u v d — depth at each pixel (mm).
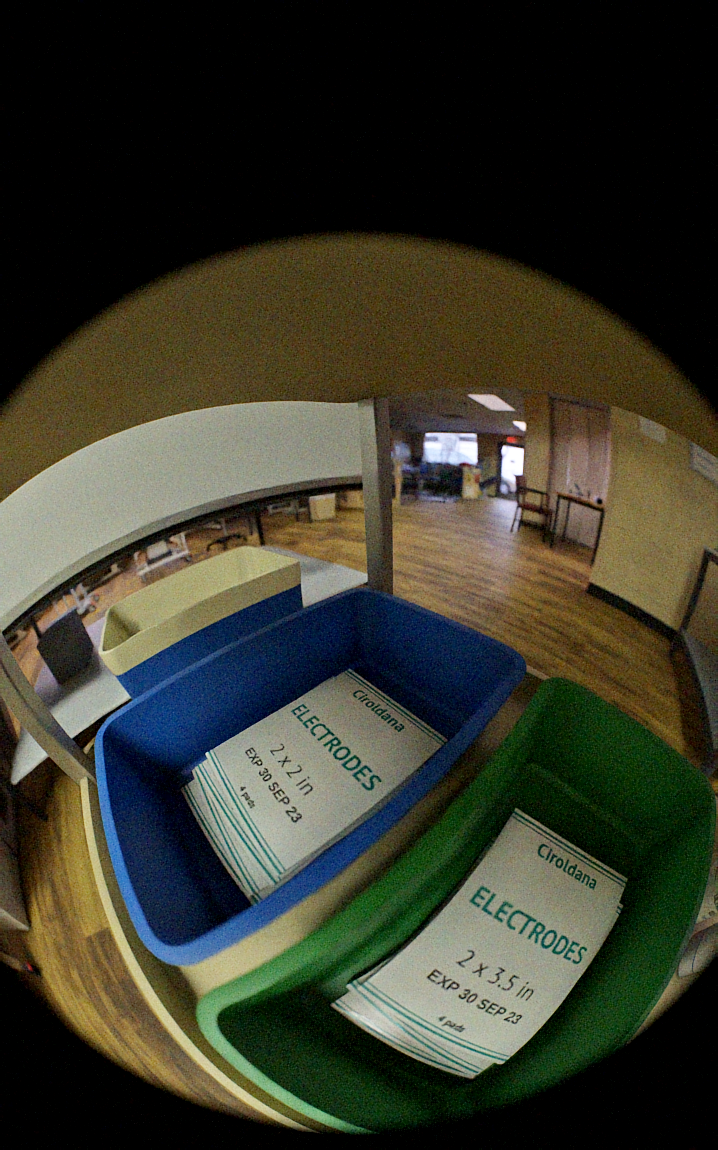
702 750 569
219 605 428
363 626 326
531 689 278
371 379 152
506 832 168
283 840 171
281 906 92
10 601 303
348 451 793
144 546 570
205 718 240
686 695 825
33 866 375
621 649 1152
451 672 262
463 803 124
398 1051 60
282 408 565
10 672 106
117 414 80
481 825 184
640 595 1323
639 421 534
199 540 4049
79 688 807
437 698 289
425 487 9060
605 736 160
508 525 3587
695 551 742
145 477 455
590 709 166
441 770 139
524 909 121
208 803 204
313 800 194
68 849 501
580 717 175
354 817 185
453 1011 76
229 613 451
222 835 184
